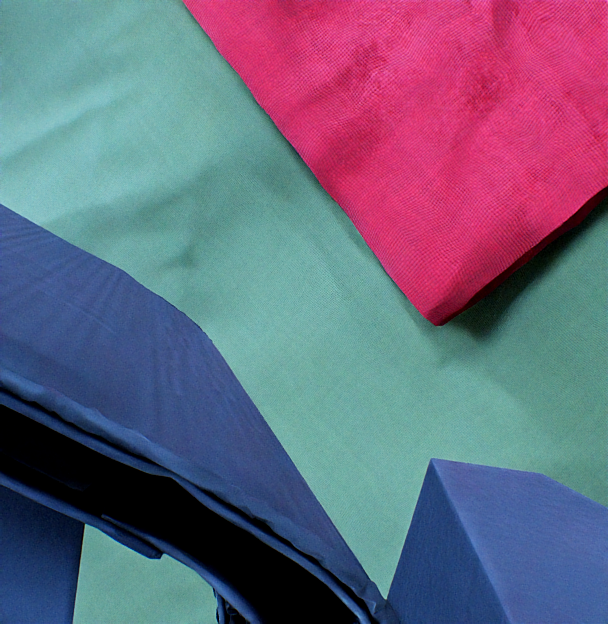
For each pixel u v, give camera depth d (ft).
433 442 0.532
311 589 0.231
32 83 0.655
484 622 0.187
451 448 0.528
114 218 0.623
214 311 0.591
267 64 0.546
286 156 0.573
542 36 0.497
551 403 0.506
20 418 0.178
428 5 0.523
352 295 0.554
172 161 0.606
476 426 0.523
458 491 0.220
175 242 0.604
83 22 0.638
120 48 0.625
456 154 0.511
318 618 0.226
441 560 0.215
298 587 0.258
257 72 0.548
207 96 0.596
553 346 0.506
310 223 0.566
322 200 0.563
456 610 0.202
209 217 0.594
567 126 0.490
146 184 0.613
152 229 0.611
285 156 0.573
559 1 0.493
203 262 0.595
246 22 0.555
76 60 0.640
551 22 0.495
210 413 0.190
